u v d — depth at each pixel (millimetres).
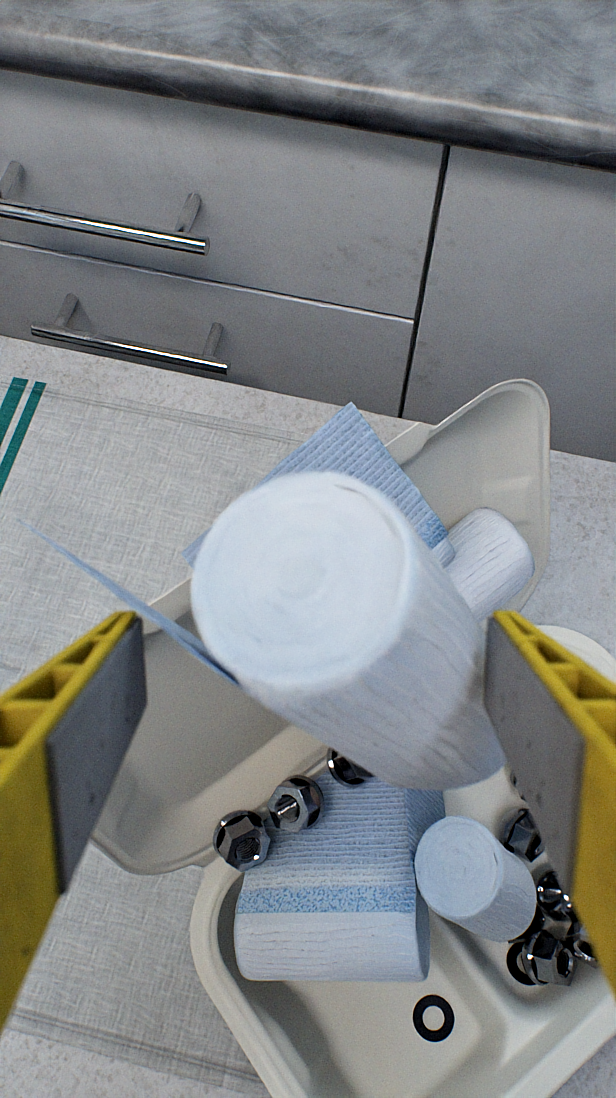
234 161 504
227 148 496
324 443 263
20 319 730
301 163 493
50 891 96
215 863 372
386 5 437
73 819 102
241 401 524
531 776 114
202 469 504
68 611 470
